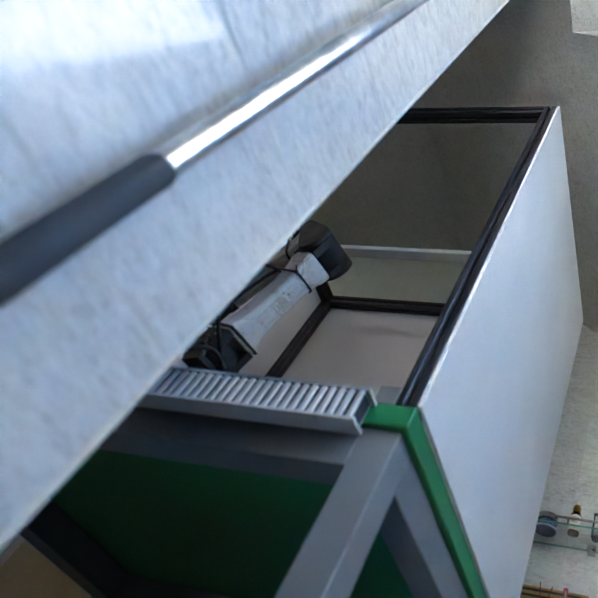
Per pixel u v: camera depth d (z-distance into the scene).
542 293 1.261
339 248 1.148
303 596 0.551
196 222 0.492
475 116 1.409
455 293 0.867
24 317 0.367
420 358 0.769
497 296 0.968
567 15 1.659
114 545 1.130
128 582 1.200
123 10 0.425
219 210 0.516
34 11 0.368
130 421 0.747
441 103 2.309
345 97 0.697
